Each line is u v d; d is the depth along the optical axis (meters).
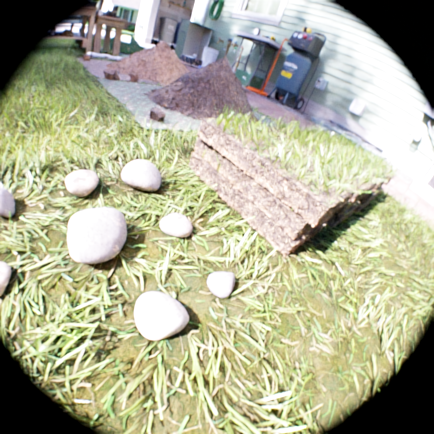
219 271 0.359
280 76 2.764
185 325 0.256
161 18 6.127
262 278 0.377
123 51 2.365
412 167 2.197
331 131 2.376
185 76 1.078
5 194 0.297
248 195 0.470
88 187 0.380
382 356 0.315
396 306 0.425
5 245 0.253
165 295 0.273
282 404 0.218
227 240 0.424
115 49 1.863
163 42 1.460
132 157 0.554
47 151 0.463
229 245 0.397
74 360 0.203
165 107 0.964
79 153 0.496
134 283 0.296
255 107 1.856
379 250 0.553
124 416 0.180
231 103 1.075
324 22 2.489
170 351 0.244
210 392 0.217
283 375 0.258
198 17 4.199
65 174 0.422
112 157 0.525
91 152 0.475
